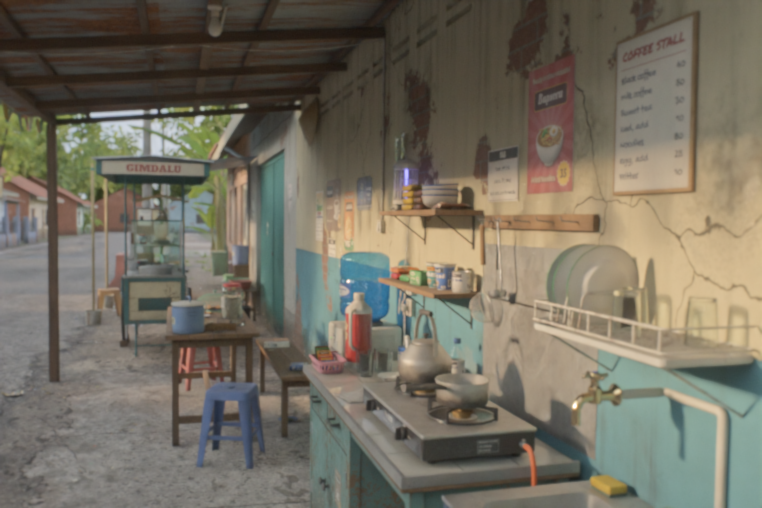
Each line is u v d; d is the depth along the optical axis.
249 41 3.993
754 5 1.528
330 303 5.742
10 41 3.668
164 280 7.736
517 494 1.924
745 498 1.550
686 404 1.731
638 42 1.890
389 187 4.157
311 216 6.563
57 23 3.649
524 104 2.542
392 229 4.102
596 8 2.104
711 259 1.654
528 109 2.504
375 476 2.757
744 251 1.558
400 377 2.565
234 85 5.689
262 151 10.287
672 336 1.696
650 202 1.867
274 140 9.026
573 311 1.852
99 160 7.312
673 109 1.757
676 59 1.746
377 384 2.694
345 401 2.818
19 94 4.960
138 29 3.900
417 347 2.544
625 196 1.971
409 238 3.803
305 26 4.225
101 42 3.786
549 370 2.364
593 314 1.696
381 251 4.323
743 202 1.560
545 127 2.389
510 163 2.640
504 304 2.688
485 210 2.866
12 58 4.284
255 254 11.235
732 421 1.587
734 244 1.586
